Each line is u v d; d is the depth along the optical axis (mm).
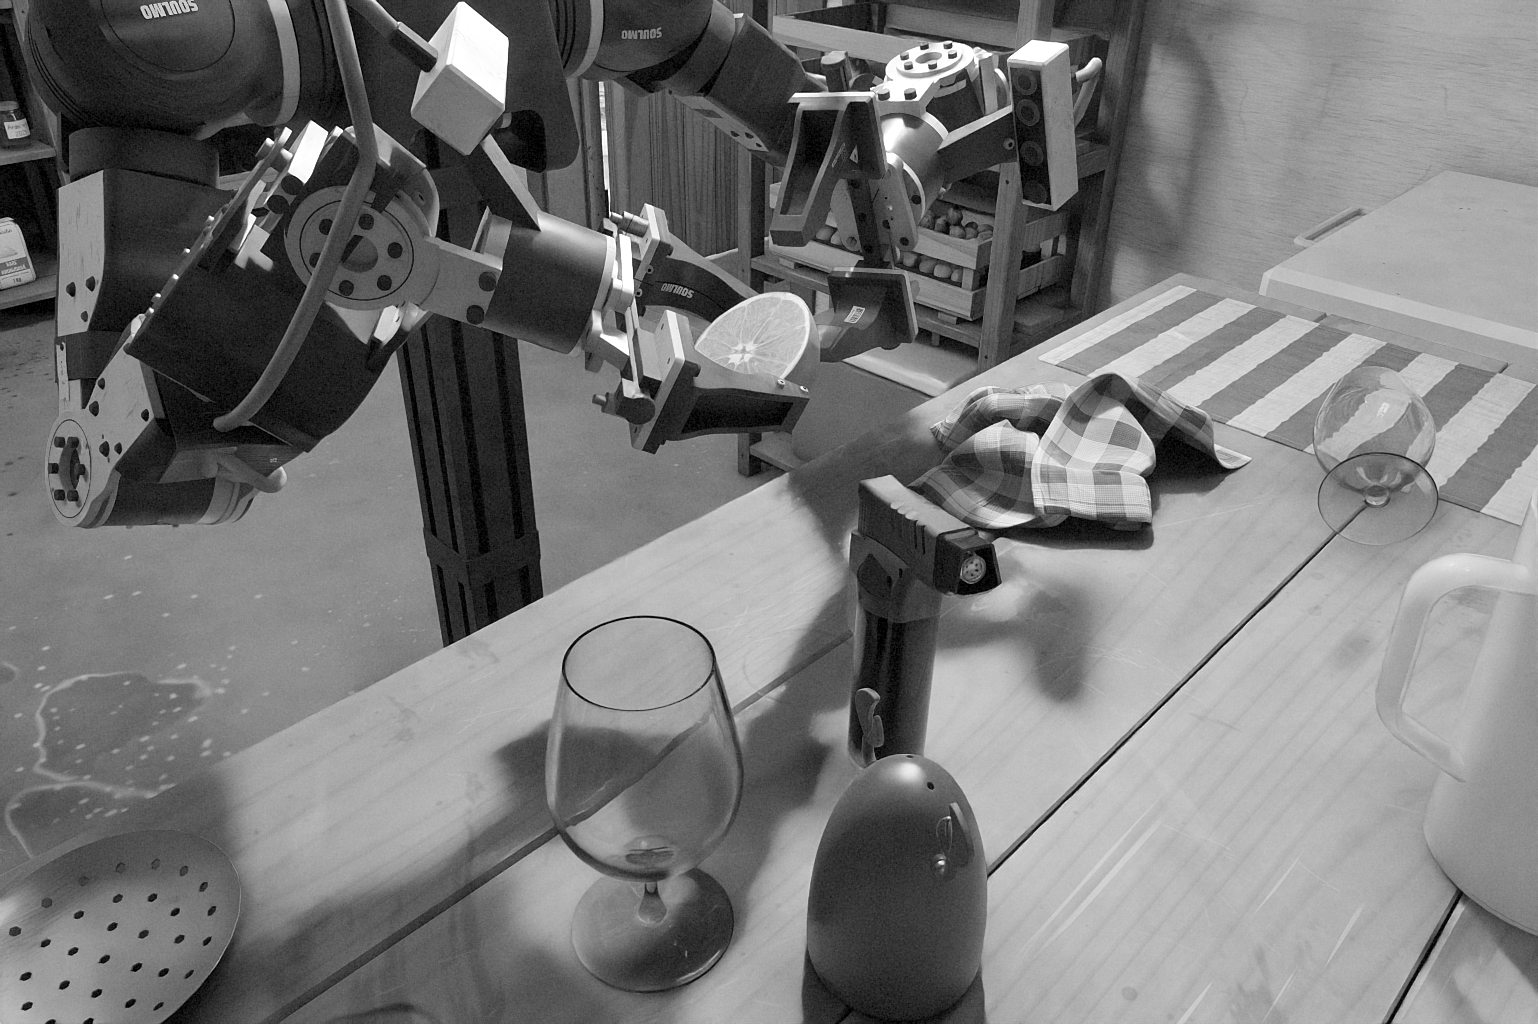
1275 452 862
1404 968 481
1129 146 2043
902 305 656
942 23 2167
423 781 561
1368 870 525
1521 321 1186
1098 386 811
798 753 582
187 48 570
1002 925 496
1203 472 834
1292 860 529
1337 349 1025
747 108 833
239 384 524
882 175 604
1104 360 995
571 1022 453
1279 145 1869
